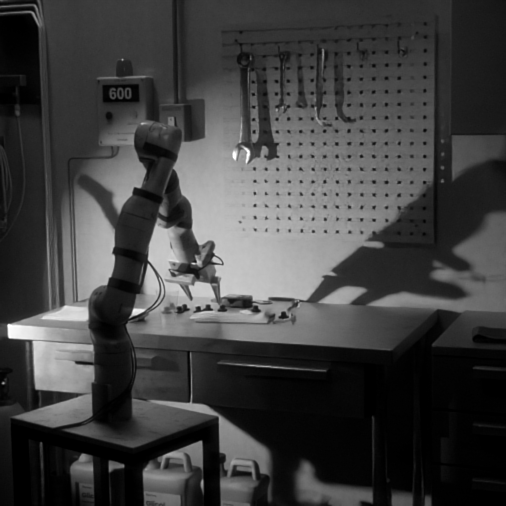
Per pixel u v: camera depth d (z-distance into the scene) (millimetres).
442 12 3066
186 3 3345
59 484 3665
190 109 3374
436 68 3092
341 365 2704
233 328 2932
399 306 3221
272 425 3421
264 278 3367
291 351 2736
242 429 3461
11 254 3695
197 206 3419
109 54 3464
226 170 3333
